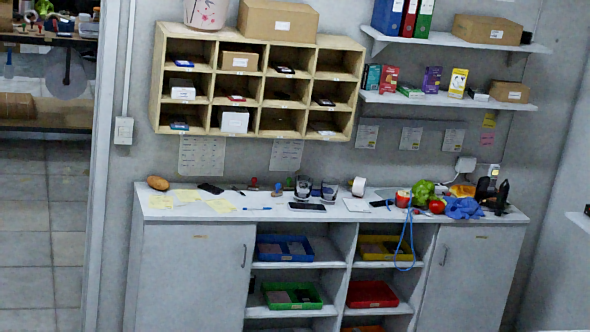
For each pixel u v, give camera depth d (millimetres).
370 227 4280
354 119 4036
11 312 4336
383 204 3979
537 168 4440
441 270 4069
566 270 4379
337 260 3982
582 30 4194
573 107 4355
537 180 4469
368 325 4505
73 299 4534
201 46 3685
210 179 3950
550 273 4508
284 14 3517
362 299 4196
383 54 3948
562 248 4416
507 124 4284
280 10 3507
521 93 4038
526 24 4095
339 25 3834
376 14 3790
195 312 3782
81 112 6679
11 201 5539
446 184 4321
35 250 4975
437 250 4017
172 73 3696
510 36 3866
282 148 3988
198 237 3642
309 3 3756
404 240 4202
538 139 4371
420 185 3982
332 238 4145
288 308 3998
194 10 3437
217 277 3744
